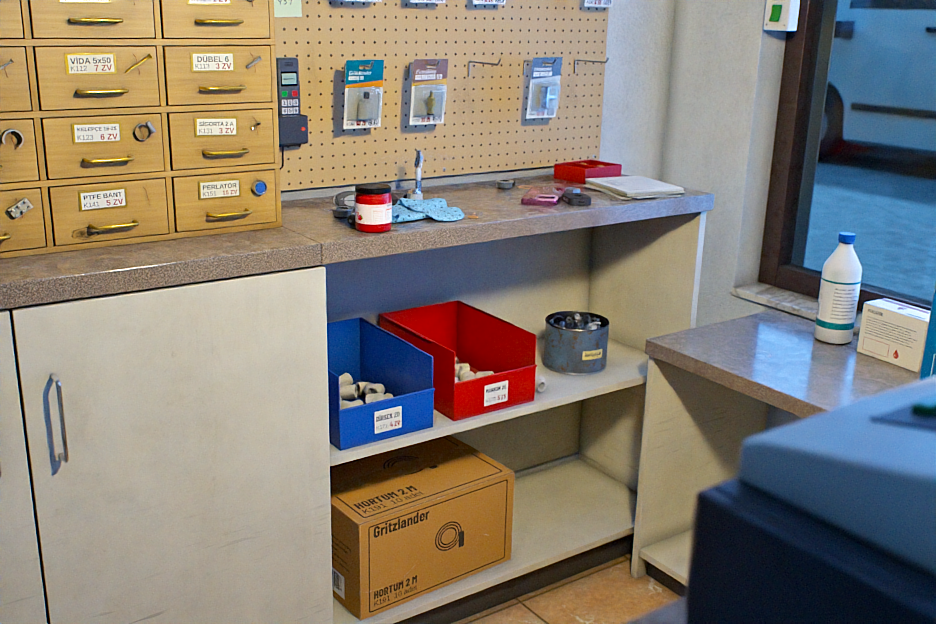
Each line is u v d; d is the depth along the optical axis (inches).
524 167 93.04
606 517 95.47
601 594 89.77
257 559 69.55
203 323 62.58
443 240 71.57
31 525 59.61
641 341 96.68
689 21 98.66
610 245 98.21
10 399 56.97
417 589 81.56
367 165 83.35
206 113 65.02
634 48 98.19
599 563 94.31
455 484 82.66
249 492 67.75
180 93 63.71
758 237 99.41
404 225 71.77
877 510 20.21
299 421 68.57
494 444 100.02
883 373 78.50
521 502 97.96
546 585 90.77
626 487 101.52
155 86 62.69
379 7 80.19
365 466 85.48
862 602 19.44
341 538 78.70
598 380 88.72
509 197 83.10
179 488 64.63
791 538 20.76
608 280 99.25
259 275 64.12
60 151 60.45
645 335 96.09
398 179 85.46
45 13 57.99
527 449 102.90
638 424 98.89
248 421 66.27
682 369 88.27
